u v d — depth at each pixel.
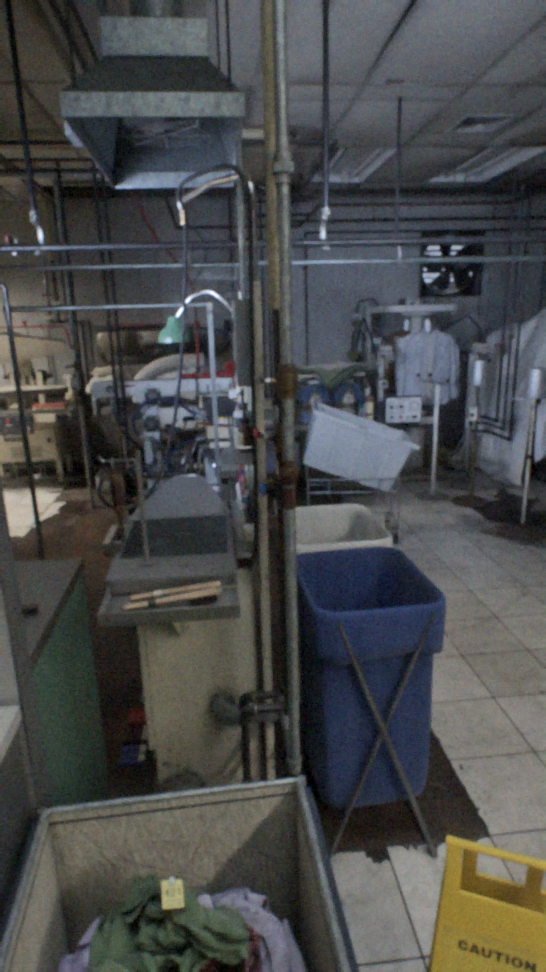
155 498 2.270
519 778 2.069
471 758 2.170
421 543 4.223
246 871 1.270
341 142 4.323
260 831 1.247
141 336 5.660
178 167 2.080
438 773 2.107
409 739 1.698
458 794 2.015
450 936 1.146
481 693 2.537
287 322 1.221
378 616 1.541
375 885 1.695
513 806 1.952
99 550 4.266
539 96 3.521
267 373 6.733
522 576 3.649
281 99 1.111
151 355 5.857
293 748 1.503
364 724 1.656
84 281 6.287
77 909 1.237
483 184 5.372
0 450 5.901
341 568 1.952
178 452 4.226
